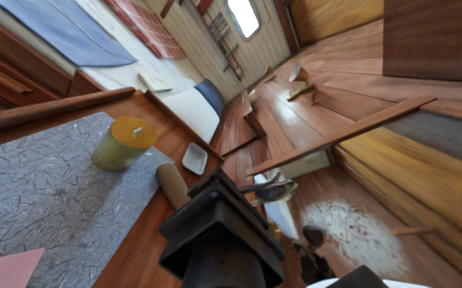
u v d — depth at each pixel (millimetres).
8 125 174
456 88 231
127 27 780
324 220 211
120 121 204
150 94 422
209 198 87
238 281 59
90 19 562
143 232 248
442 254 131
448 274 123
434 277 126
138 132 216
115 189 243
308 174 287
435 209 152
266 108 759
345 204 209
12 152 172
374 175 211
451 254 129
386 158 217
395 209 172
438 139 193
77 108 250
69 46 433
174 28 1318
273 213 275
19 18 350
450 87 238
